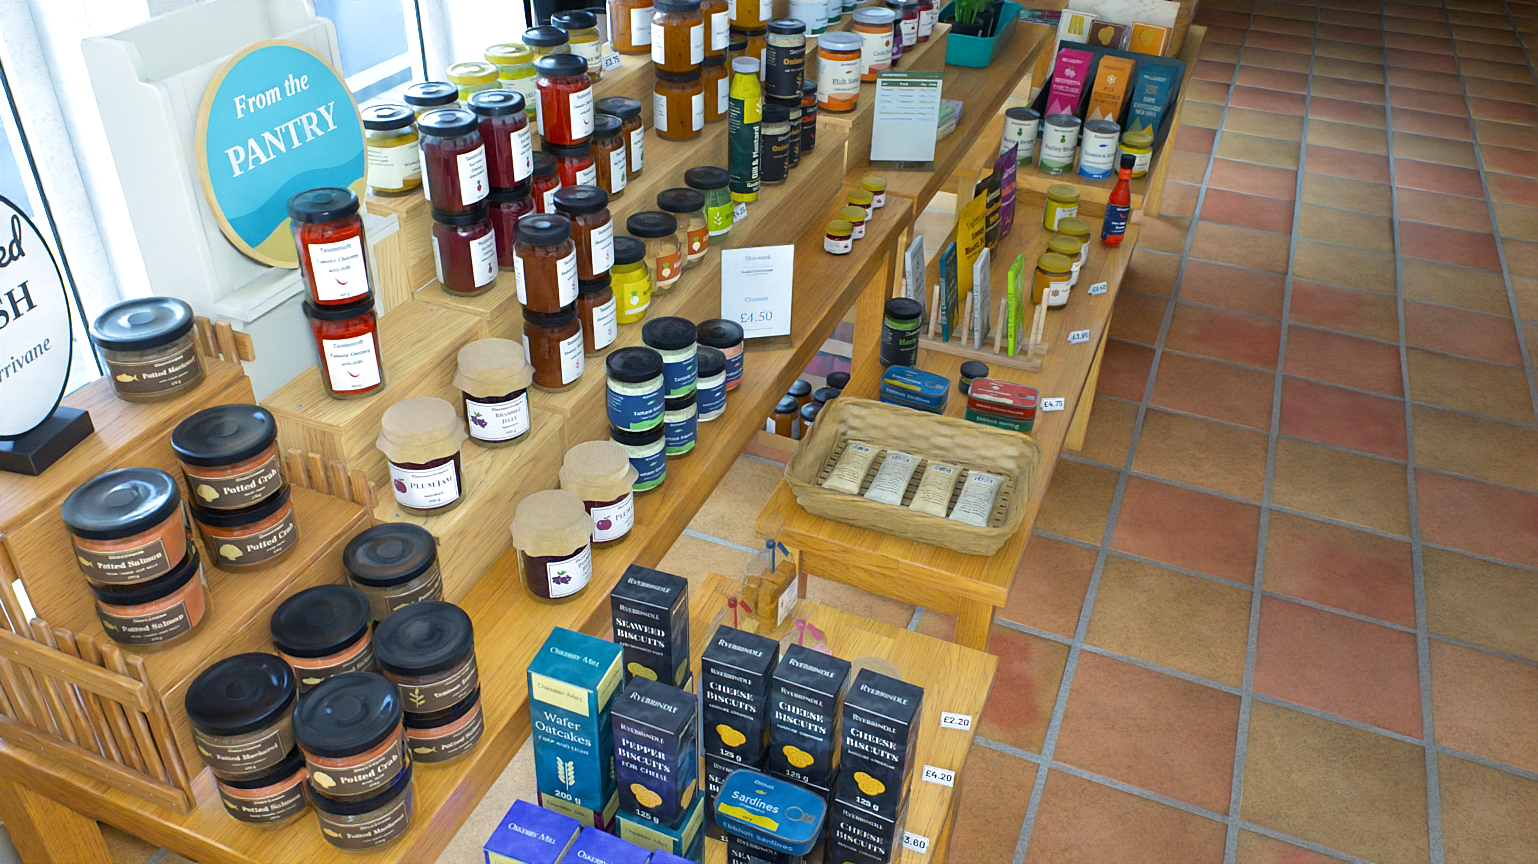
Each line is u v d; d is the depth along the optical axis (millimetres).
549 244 1295
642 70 1752
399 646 1019
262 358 1314
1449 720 2133
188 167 1071
